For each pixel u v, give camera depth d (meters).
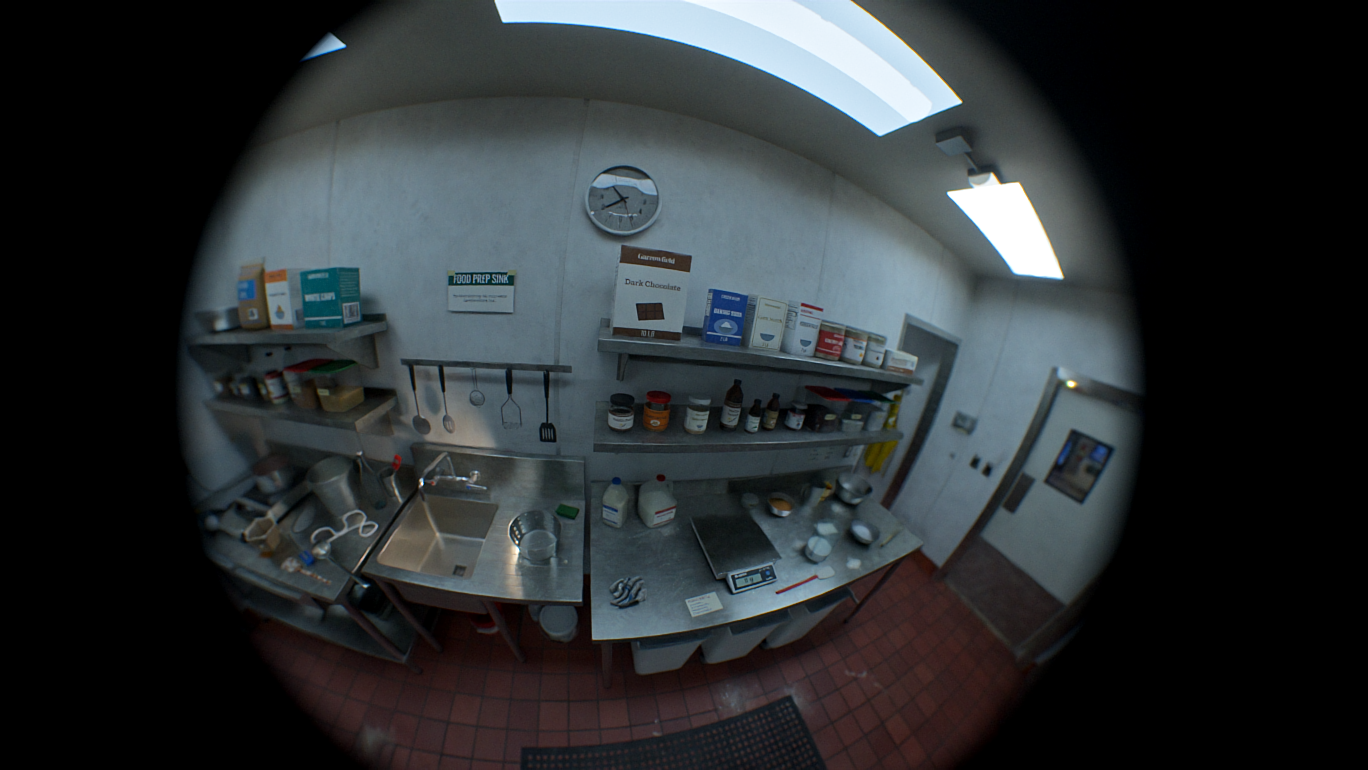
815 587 0.912
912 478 2.094
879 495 2.462
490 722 0.704
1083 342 0.708
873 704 0.825
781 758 0.662
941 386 1.821
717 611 0.826
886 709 0.775
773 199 1.033
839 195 1.064
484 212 0.846
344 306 0.668
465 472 1.150
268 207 0.492
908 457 2.113
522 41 0.427
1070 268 0.622
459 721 0.654
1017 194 0.497
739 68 0.533
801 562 1.048
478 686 0.851
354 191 0.643
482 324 1.001
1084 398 0.735
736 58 0.493
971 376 1.583
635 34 0.438
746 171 0.970
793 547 1.138
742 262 1.117
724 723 0.864
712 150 0.916
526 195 0.861
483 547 0.920
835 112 0.610
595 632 0.705
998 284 1.283
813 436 1.192
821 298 1.246
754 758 0.679
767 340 1.051
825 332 1.077
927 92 0.356
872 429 1.320
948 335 1.569
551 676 1.022
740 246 1.090
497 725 0.702
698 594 0.895
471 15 0.296
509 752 0.602
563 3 0.320
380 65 0.342
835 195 1.061
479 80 0.556
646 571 0.980
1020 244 0.684
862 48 0.310
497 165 0.787
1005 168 0.434
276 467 0.687
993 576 1.143
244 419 0.680
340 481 0.752
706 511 1.364
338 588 0.505
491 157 0.768
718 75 0.581
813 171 1.003
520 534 1.014
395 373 0.970
